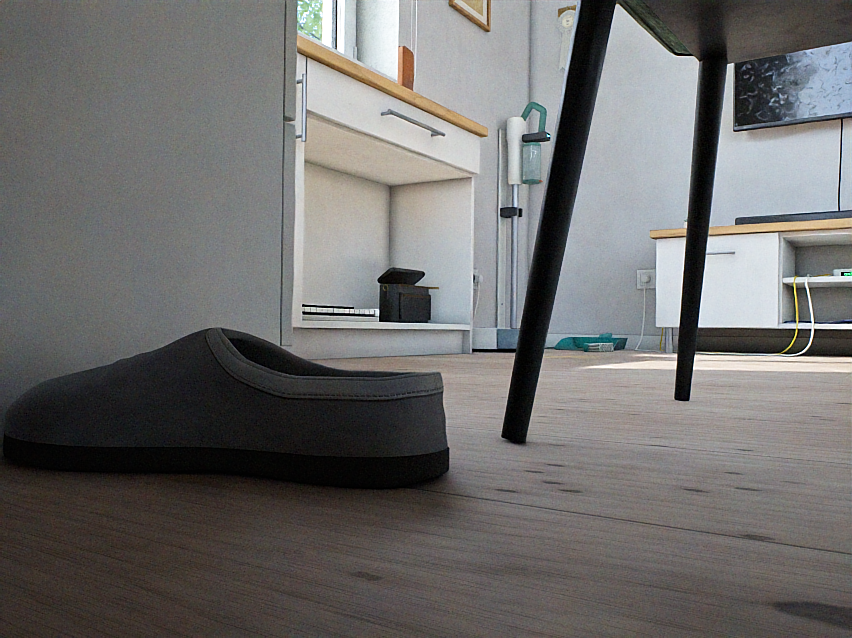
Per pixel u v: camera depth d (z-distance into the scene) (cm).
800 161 308.5
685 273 85.2
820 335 303.6
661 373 147.2
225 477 40.1
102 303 55.4
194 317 62.6
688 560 26.5
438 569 25.2
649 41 342.7
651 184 341.3
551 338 365.8
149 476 40.1
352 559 26.1
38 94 51.3
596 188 355.2
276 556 26.4
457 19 314.6
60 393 42.7
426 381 39.2
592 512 33.4
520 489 38.0
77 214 53.7
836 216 280.9
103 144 55.4
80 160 53.9
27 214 50.7
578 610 21.6
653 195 340.7
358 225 255.9
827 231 266.1
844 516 33.2
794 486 39.7
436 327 234.5
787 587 23.8
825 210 303.3
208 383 40.7
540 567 25.5
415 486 38.4
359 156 224.5
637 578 24.5
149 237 58.8
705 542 28.8
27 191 50.7
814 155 305.7
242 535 29.0
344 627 20.2
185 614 21.0
